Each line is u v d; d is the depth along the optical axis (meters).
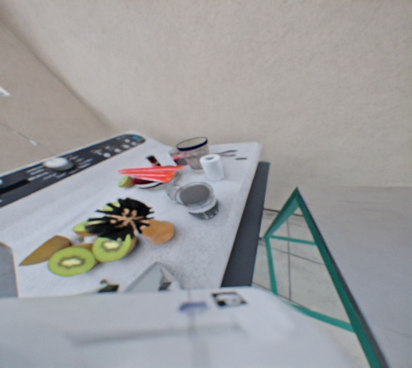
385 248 0.168
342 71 0.291
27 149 0.614
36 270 0.189
